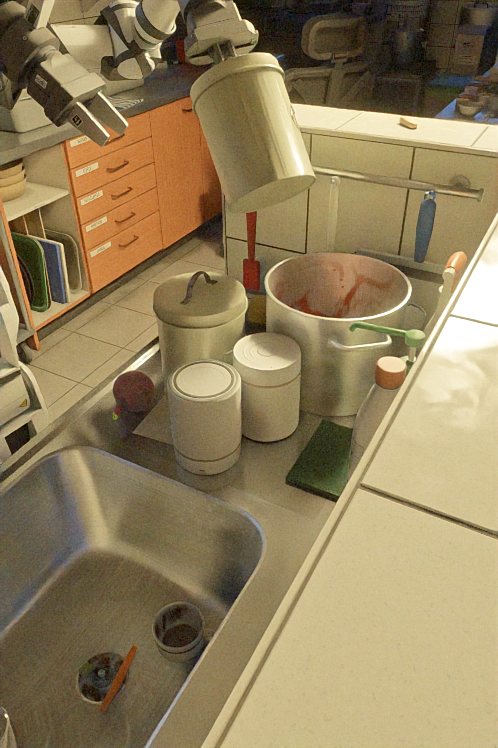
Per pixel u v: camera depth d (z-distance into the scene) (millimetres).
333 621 324
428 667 303
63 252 2775
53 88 820
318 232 1247
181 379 888
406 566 351
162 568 1071
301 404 1044
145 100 2946
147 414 1055
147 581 1067
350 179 1111
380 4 6131
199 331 954
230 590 1004
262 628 728
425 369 508
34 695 911
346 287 1151
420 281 1195
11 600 993
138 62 1225
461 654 308
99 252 2952
